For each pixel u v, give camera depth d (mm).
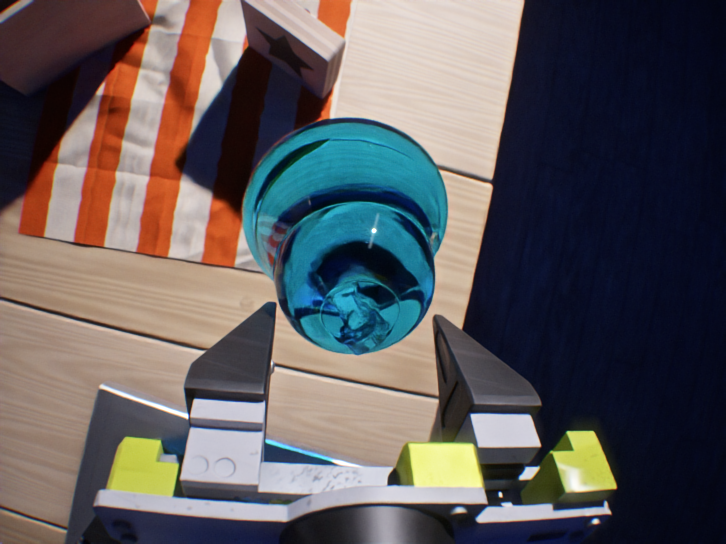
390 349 363
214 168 342
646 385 1204
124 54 331
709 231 1219
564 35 1152
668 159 1197
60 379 333
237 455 141
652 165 1190
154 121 337
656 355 1205
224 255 345
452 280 367
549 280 1160
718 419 1242
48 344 332
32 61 287
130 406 325
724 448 1250
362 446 362
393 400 364
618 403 1195
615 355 1189
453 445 144
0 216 325
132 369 340
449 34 362
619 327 1188
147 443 150
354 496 127
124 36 328
